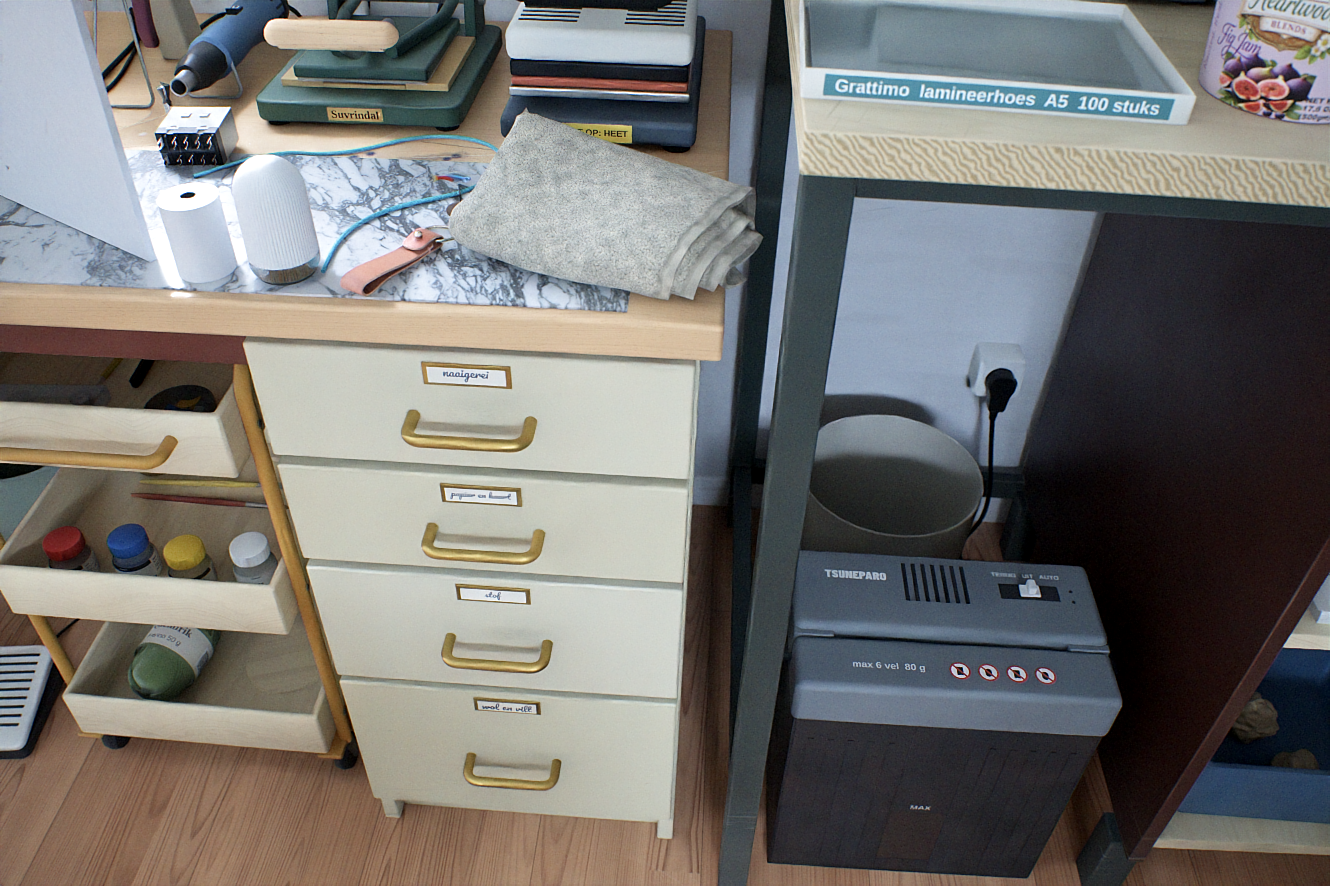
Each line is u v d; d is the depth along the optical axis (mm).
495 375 766
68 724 1314
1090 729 988
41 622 1125
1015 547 1549
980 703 973
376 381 780
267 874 1172
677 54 868
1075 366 1338
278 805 1238
